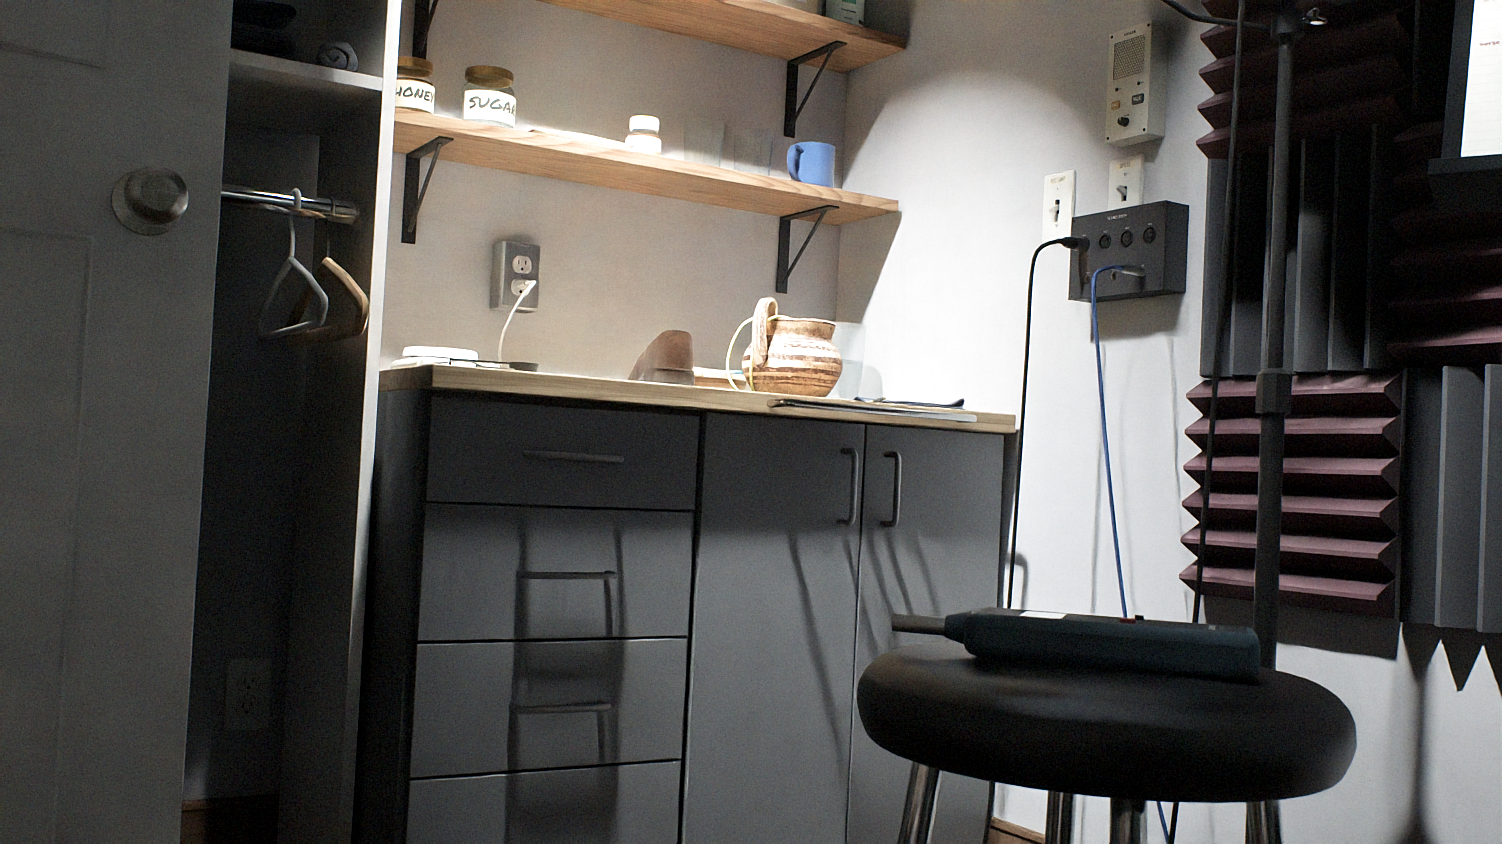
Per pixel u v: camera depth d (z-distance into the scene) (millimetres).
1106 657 904
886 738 883
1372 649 1729
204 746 2152
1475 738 1610
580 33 2490
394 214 2311
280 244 2214
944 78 2530
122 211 1258
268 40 1895
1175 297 2034
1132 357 2099
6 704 1212
